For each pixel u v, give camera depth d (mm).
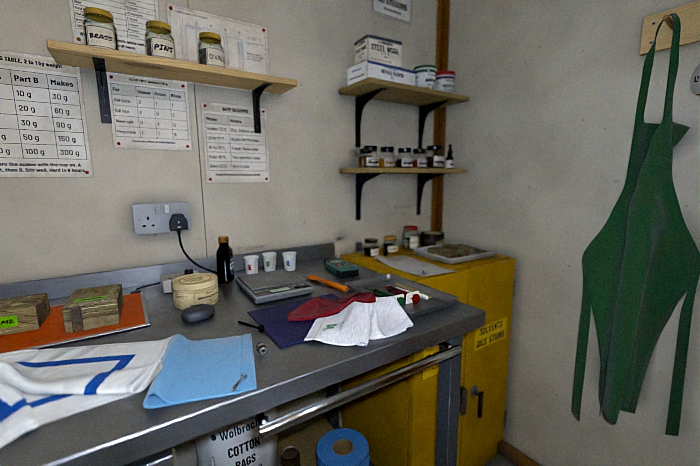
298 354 622
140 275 1023
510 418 1479
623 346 964
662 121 924
